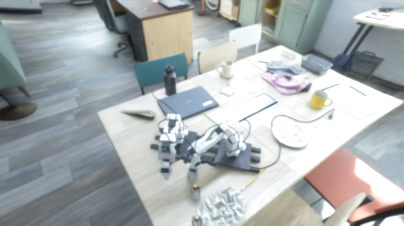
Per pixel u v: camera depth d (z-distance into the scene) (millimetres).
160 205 916
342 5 3049
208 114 1326
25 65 2981
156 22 2541
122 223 1557
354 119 1332
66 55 3222
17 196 1712
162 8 2639
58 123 2239
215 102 1375
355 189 1317
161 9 2613
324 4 3049
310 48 3527
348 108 1396
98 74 2895
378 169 1958
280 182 1010
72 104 2453
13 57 2528
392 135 2255
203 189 973
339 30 3179
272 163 1083
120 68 3017
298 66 1766
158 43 2705
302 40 3249
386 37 2829
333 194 1286
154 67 1680
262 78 1628
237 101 1425
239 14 3999
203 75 1637
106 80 2802
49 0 4687
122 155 1093
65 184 1763
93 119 2291
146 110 1258
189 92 1443
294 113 1355
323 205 1696
